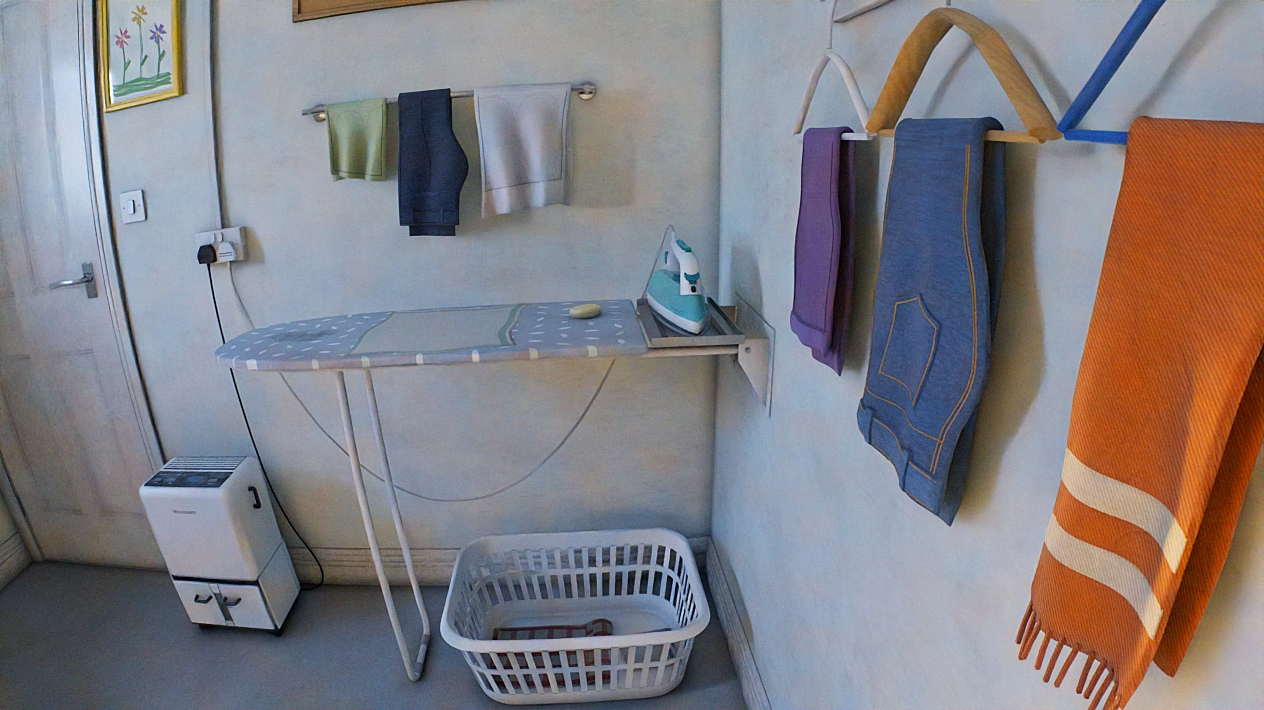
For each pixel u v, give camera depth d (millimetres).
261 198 1317
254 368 990
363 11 1206
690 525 1784
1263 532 220
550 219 1448
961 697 505
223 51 1175
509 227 1441
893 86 503
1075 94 343
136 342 1371
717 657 1486
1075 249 368
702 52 1359
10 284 1244
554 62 1324
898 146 499
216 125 1234
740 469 1411
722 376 1564
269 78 1223
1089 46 319
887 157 637
